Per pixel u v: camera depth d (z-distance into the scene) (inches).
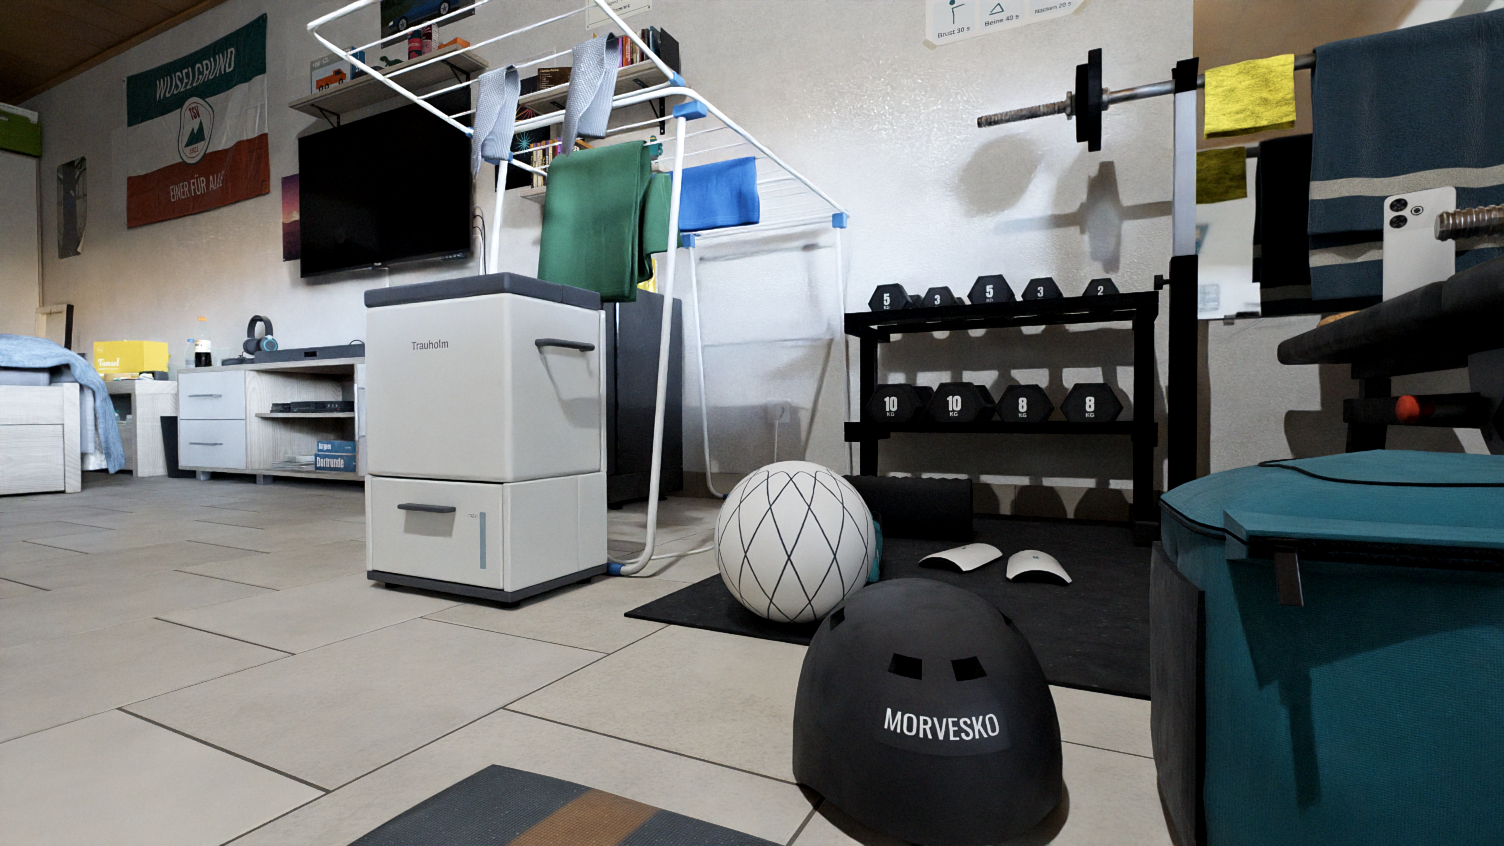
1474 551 12.05
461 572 41.74
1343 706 13.27
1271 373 65.74
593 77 44.37
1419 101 51.71
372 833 18.16
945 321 74.22
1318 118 54.29
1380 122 53.15
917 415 69.25
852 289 84.30
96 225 172.72
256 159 139.87
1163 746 18.19
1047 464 74.77
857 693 18.70
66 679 30.21
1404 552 12.73
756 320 90.27
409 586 46.33
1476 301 28.09
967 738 17.32
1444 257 39.57
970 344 78.15
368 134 118.00
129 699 28.06
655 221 58.25
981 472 77.88
